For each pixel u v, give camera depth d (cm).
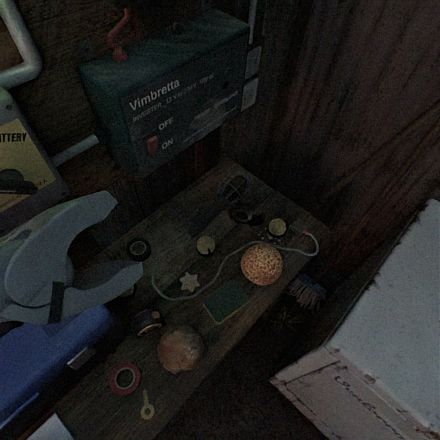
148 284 76.5
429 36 76.6
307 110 114.8
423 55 79.3
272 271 74.6
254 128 111.1
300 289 155.0
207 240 79.6
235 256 82.0
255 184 96.0
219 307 71.2
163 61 48.7
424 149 85.9
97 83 45.3
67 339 51.8
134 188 81.8
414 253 78.5
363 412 77.8
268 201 92.6
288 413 131.4
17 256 23.3
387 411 67.3
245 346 145.3
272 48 88.5
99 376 64.8
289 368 99.8
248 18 72.2
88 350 55.1
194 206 90.1
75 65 47.1
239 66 61.6
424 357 64.8
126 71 46.7
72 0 41.6
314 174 131.1
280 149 138.5
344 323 68.1
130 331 70.1
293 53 99.2
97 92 46.9
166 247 82.4
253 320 73.2
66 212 26.1
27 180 45.0
